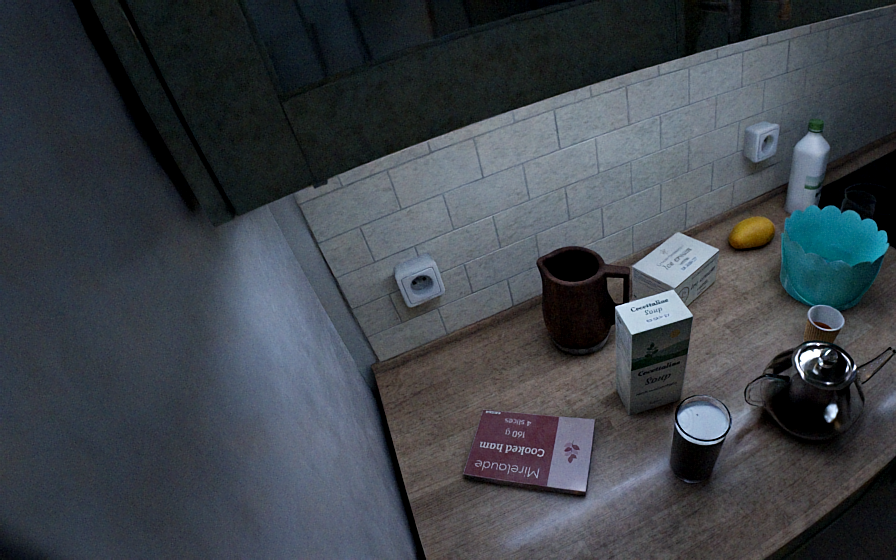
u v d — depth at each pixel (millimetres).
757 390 654
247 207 344
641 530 550
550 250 887
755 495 535
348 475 490
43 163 179
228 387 299
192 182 319
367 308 826
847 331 676
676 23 367
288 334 499
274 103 310
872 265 636
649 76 744
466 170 740
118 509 151
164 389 221
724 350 733
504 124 716
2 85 160
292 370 459
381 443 763
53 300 161
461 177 744
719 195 958
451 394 826
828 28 801
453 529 623
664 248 856
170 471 196
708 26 377
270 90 304
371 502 531
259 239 532
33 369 138
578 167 803
